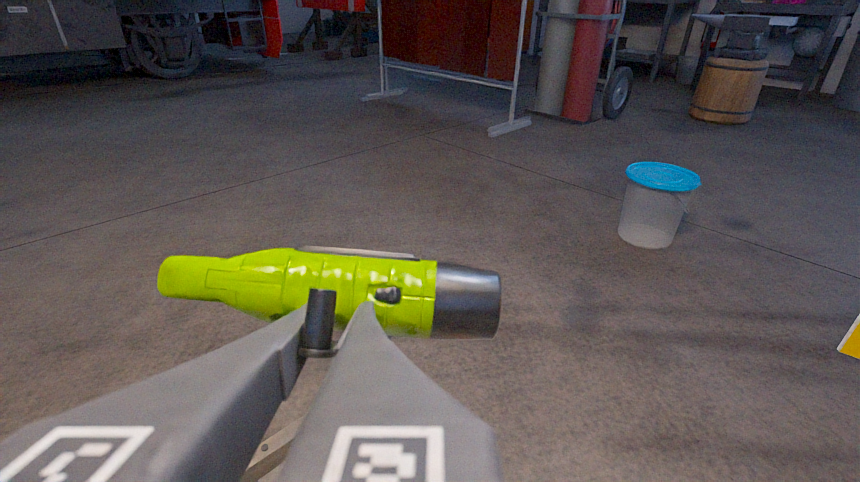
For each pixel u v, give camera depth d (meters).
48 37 3.782
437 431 0.077
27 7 3.629
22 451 0.075
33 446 0.076
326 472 0.069
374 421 0.081
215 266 0.161
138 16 4.515
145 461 0.072
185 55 4.702
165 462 0.073
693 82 4.592
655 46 5.546
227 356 0.110
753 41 3.286
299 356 0.131
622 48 5.421
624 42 5.399
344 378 0.097
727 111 3.440
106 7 3.966
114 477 0.069
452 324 0.158
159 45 4.615
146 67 4.721
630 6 5.594
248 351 0.113
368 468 0.069
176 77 4.948
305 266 0.161
